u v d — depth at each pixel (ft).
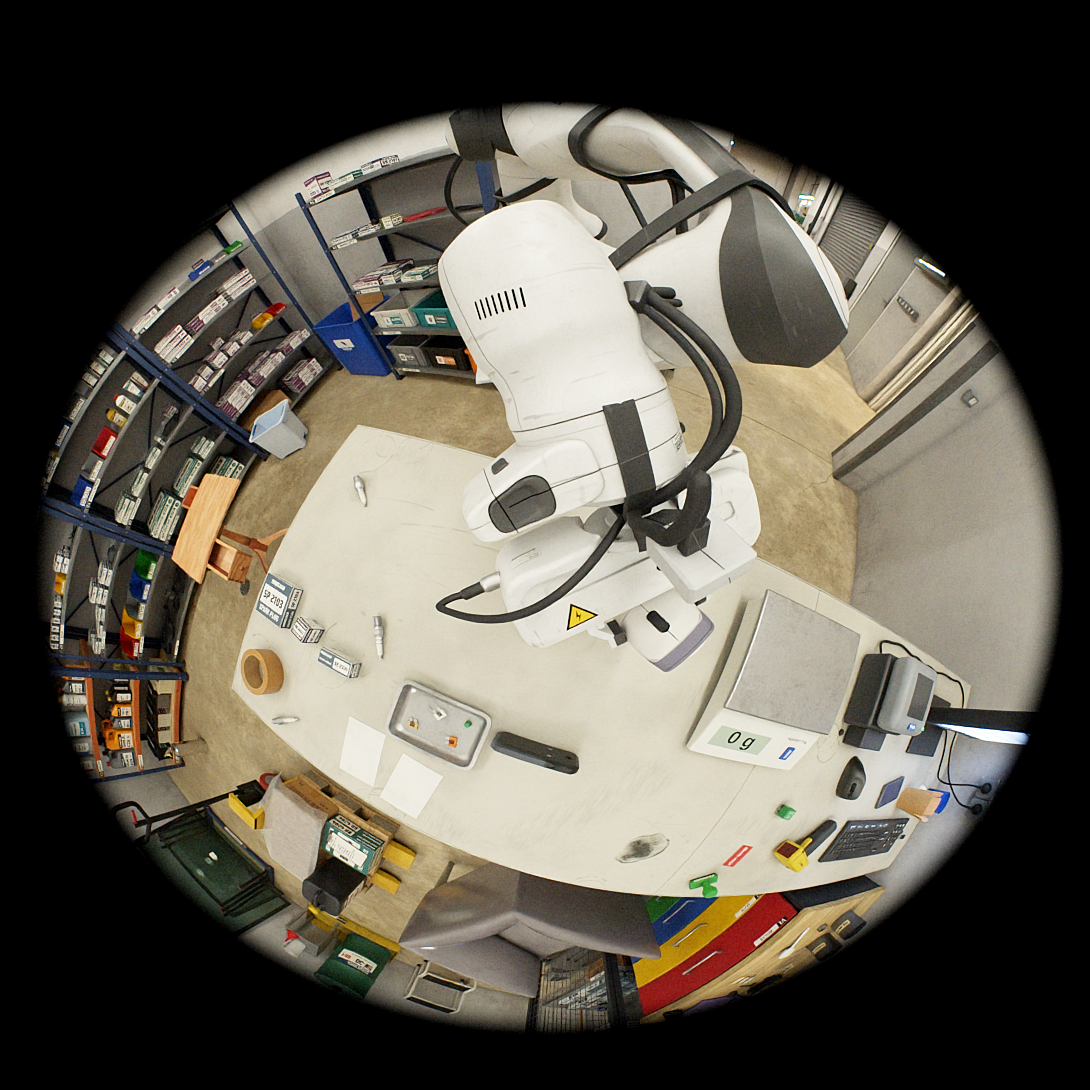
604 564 0.655
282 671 1.591
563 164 0.235
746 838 1.206
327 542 1.801
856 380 5.631
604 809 1.359
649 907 2.352
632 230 2.197
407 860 3.291
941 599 2.113
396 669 1.596
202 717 4.155
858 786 1.055
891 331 3.270
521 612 0.518
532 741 1.450
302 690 1.570
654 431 0.434
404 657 1.612
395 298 4.068
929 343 2.172
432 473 1.875
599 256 0.280
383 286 3.100
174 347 1.775
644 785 1.386
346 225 2.213
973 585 1.534
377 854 3.002
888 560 3.530
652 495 0.496
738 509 0.658
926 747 1.091
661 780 1.388
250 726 4.164
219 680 4.408
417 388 5.816
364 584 1.721
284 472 5.530
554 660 1.583
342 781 1.416
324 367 5.830
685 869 1.180
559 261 0.263
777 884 1.000
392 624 1.658
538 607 0.510
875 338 4.130
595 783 1.406
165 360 1.767
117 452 1.948
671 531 0.362
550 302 0.301
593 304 0.309
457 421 5.486
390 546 1.770
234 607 4.808
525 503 0.488
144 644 3.613
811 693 1.216
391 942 2.487
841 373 5.912
